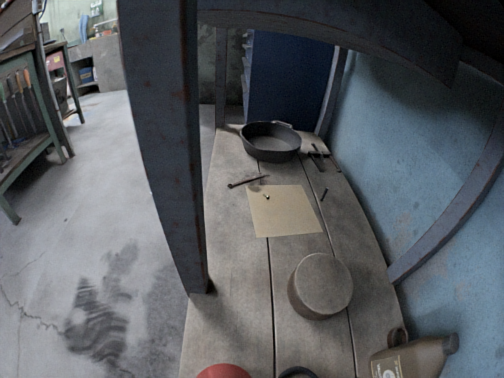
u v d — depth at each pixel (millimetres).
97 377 375
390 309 348
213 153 817
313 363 293
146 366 434
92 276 628
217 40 698
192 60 127
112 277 637
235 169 741
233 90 1774
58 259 656
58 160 1198
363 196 699
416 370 135
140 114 140
